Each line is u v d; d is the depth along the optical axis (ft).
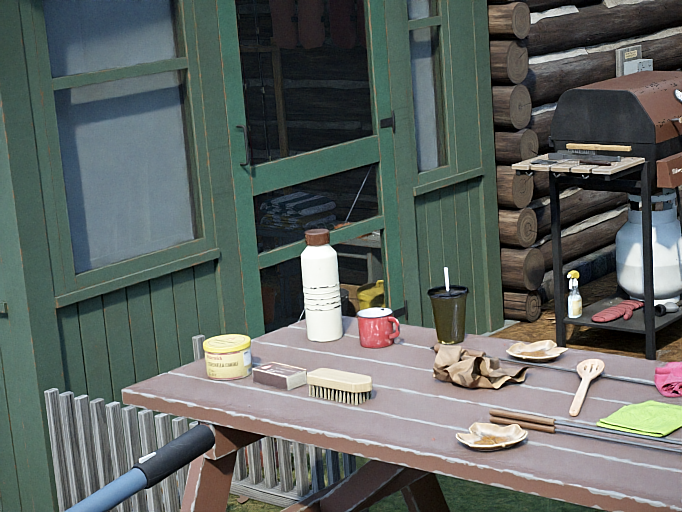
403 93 18.314
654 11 23.941
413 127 18.568
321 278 11.657
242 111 16.081
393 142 18.262
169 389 10.859
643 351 18.955
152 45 15.032
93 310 14.740
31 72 13.825
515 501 14.452
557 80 21.605
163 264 15.353
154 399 10.734
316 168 17.134
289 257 16.895
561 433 9.330
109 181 14.735
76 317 14.571
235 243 16.172
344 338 11.854
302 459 14.588
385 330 11.476
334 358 11.317
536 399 10.008
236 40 15.915
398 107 18.259
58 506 14.512
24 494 14.849
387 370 10.911
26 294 13.980
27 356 14.185
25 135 13.812
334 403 10.258
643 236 17.951
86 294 14.519
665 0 24.328
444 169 19.171
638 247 19.093
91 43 14.404
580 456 8.909
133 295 15.145
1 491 15.106
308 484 14.694
